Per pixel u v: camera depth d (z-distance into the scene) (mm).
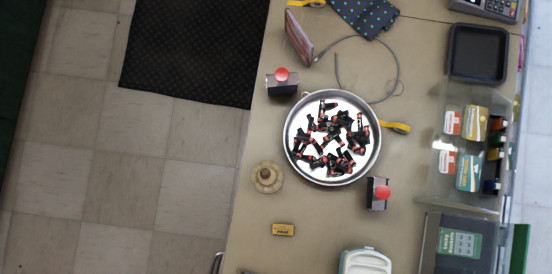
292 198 1296
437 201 1292
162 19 2316
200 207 2209
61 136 2255
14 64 2084
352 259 1173
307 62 1295
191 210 2207
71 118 2265
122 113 2267
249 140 1317
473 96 1328
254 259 1276
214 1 2326
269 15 1362
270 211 1292
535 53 2291
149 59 2291
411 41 1349
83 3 2337
